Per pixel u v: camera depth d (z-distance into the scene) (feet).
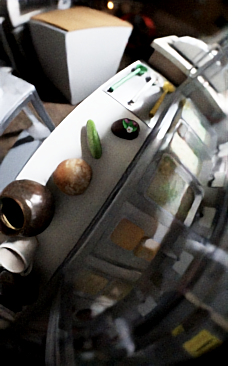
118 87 1.068
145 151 1.003
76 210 0.902
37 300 0.660
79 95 3.227
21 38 1.523
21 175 0.806
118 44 1.995
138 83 1.184
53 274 0.779
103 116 1.035
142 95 1.175
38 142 2.403
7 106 0.959
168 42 1.045
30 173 0.828
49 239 0.817
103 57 2.248
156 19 3.051
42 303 0.618
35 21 0.906
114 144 1.039
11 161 2.192
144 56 4.652
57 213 0.859
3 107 0.943
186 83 1.121
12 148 2.215
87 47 1.668
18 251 0.515
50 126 2.122
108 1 1.494
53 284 0.757
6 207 0.608
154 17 2.951
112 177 1.006
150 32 2.811
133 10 2.569
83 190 0.815
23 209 0.442
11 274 0.490
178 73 1.215
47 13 0.919
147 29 2.787
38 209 0.551
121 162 1.041
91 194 0.946
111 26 1.312
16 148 2.245
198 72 0.890
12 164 2.195
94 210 0.940
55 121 3.314
